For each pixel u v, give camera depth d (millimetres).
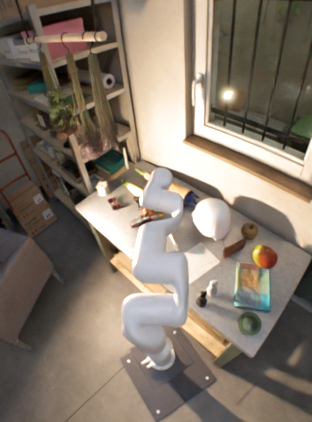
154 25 1001
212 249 1202
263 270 1076
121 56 1234
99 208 1476
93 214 1447
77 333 1750
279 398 1298
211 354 1564
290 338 1553
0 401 1394
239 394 1354
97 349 1657
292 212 1084
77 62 1648
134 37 1132
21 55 1251
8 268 1371
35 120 1940
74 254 2277
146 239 627
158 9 929
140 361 985
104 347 1665
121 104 1586
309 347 1484
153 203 760
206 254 1186
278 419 1219
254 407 1286
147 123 1511
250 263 1123
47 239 2433
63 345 1685
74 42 1065
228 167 1237
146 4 951
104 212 1449
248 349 858
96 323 1800
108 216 1424
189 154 1402
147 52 1141
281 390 1329
